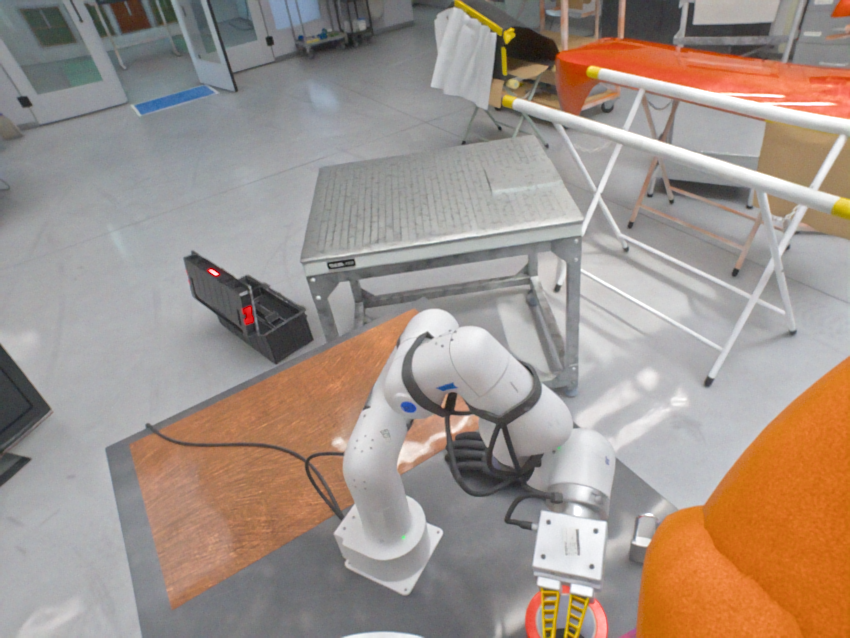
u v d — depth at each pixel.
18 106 6.410
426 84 5.916
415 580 0.966
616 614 0.887
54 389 2.738
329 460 1.198
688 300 2.668
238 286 2.460
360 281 3.149
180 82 7.411
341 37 7.813
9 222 4.435
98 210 4.406
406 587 0.959
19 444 2.470
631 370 2.361
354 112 5.491
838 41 4.206
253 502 1.139
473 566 0.979
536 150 2.276
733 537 0.276
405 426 0.914
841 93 2.156
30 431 2.451
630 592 0.910
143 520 1.137
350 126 5.189
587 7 6.816
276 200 4.128
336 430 1.262
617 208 3.421
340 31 7.760
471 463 1.100
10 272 3.765
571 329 2.076
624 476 1.081
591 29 6.862
